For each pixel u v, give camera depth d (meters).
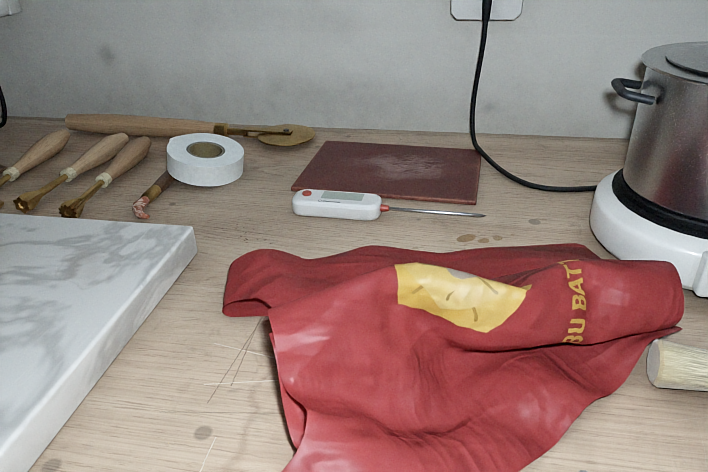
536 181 0.662
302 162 0.728
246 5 0.770
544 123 0.781
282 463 0.339
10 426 0.330
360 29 0.760
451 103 0.789
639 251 0.473
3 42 0.860
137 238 0.512
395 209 0.592
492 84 0.766
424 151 0.736
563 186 0.649
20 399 0.348
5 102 0.839
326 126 0.838
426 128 0.813
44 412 0.347
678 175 0.447
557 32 0.720
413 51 0.763
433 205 0.617
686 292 0.472
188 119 0.812
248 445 0.351
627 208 0.492
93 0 0.803
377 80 0.791
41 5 0.820
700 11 0.682
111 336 0.411
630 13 0.695
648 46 0.710
